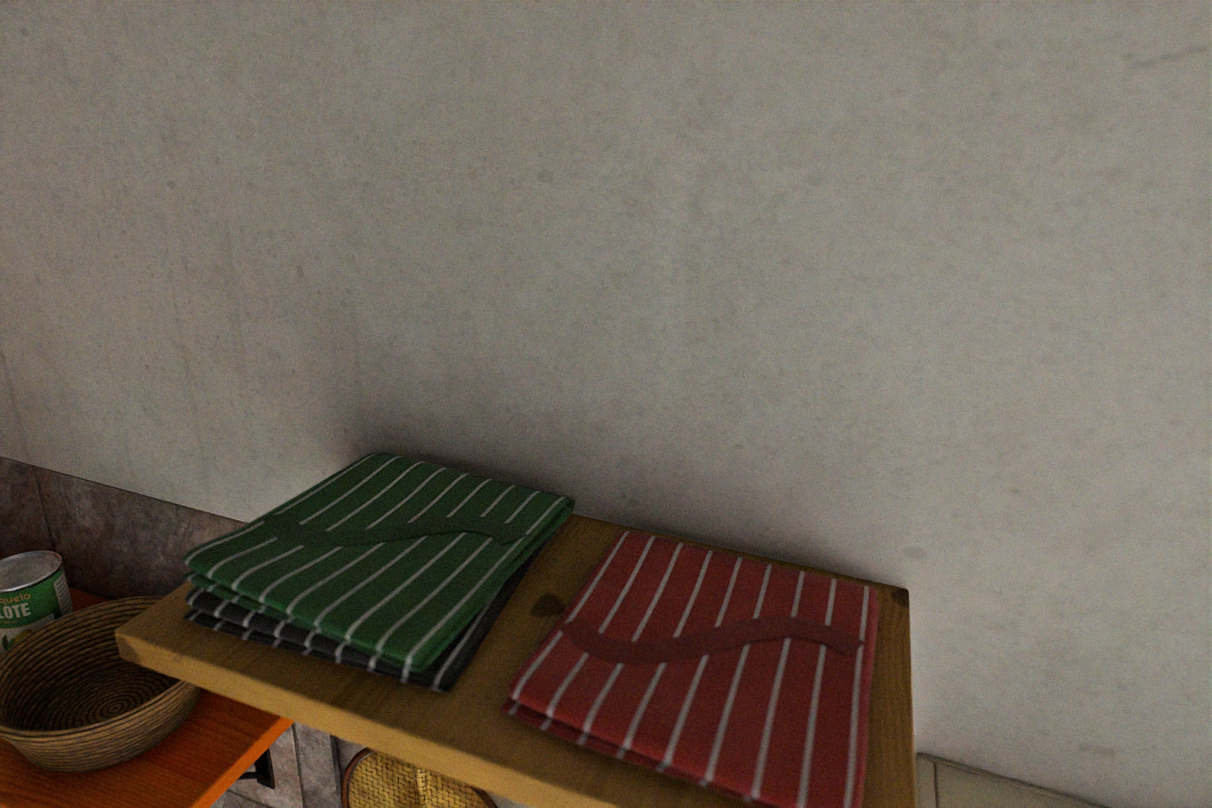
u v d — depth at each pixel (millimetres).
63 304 758
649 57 485
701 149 493
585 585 507
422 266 596
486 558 500
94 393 787
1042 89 418
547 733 405
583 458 602
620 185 519
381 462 617
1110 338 446
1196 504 459
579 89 508
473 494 577
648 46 483
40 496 881
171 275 694
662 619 484
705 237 510
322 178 602
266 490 743
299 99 586
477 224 567
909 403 499
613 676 430
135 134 654
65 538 891
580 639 459
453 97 541
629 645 456
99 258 719
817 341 507
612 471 596
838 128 460
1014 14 412
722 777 367
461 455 644
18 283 772
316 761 836
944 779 558
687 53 476
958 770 566
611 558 537
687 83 482
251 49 586
